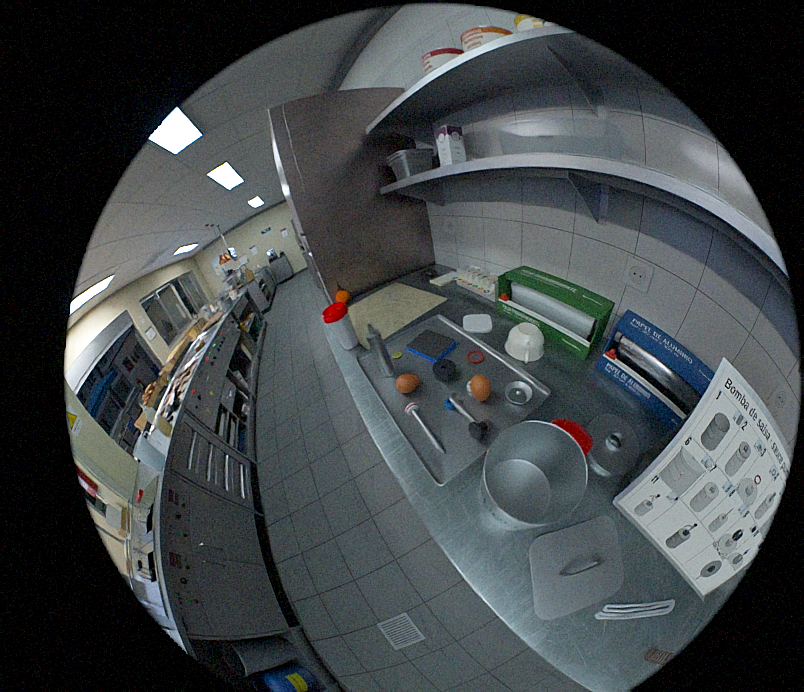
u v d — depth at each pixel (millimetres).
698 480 132
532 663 326
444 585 780
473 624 595
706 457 127
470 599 705
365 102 403
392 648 507
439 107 391
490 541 282
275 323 3401
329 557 913
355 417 1629
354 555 927
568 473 255
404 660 446
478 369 545
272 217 4496
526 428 280
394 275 1092
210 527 543
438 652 484
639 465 289
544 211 499
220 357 1469
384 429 468
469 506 331
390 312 827
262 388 2103
